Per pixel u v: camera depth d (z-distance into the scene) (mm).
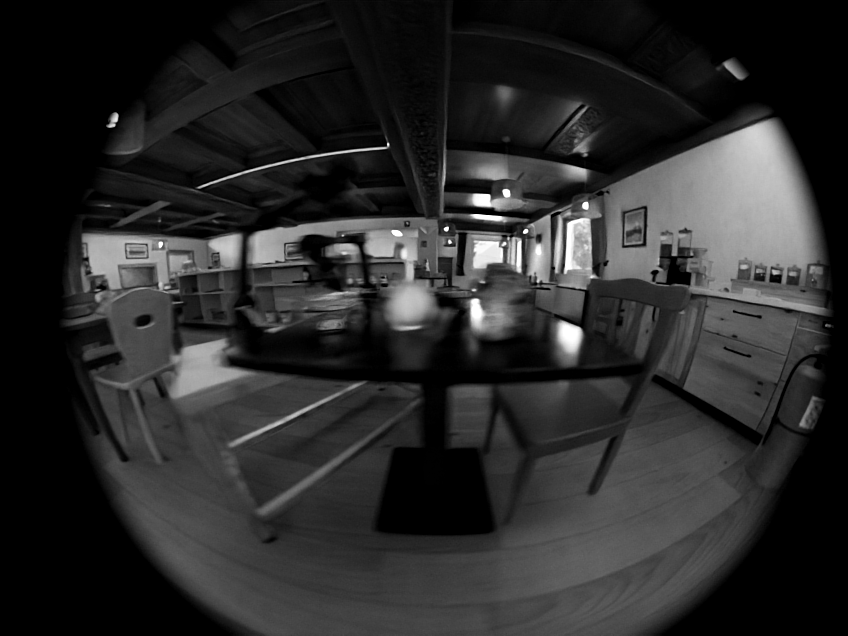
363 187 3866
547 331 431
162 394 910
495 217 5613
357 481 739
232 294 2704
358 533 525
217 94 921
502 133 2076
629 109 1143
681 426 894
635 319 573
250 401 1140
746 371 682
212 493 494
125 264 2878
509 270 392
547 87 1170
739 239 936
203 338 2202
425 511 624
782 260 616
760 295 748
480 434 1070
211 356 481
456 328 444
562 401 638
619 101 1098
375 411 1236
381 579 390
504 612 305
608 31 616
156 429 650
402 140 2103
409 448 945
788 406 334
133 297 461
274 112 1405
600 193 2544
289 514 533
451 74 1151
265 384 460
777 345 510
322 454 852
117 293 2724
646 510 507
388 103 1513
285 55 833
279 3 489
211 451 326
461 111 1739
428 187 3575
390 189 4031
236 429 872
